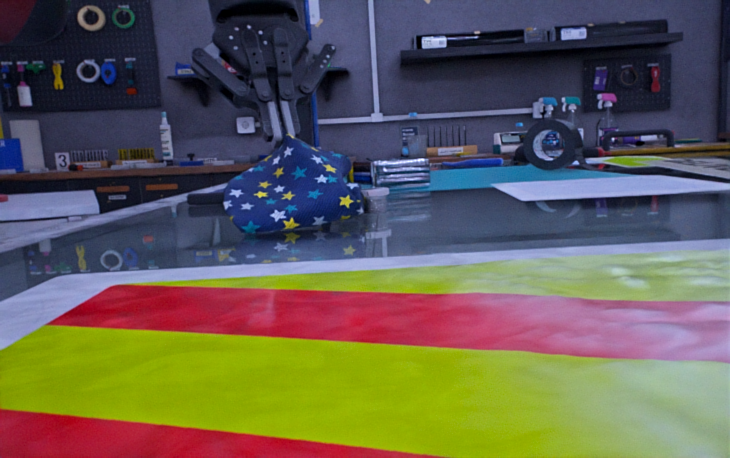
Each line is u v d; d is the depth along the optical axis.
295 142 0.614
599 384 0.175
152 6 3.818
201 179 3.246
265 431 0.158
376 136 3.890
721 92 3.784
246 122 3.853
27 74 3.862
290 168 0.602
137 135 3.911
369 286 0.310
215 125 3.896
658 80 3.812
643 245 0.388
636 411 0.157
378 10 3.800
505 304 0.260
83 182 3.257
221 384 0.191
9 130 3.919
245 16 0.654
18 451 0.156
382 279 0.324
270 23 0.661
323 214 0.568
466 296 0.279
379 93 3.858
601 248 0.385
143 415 0.172
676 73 3.821
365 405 0.170
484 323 0.239
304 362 0.206
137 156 3.797
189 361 0.213
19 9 1.071
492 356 0.202
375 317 0.255
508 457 0.139
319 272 0.351
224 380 0.194
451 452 0.142
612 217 0.630
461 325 0.238
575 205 0.751
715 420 0.153
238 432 0.158
